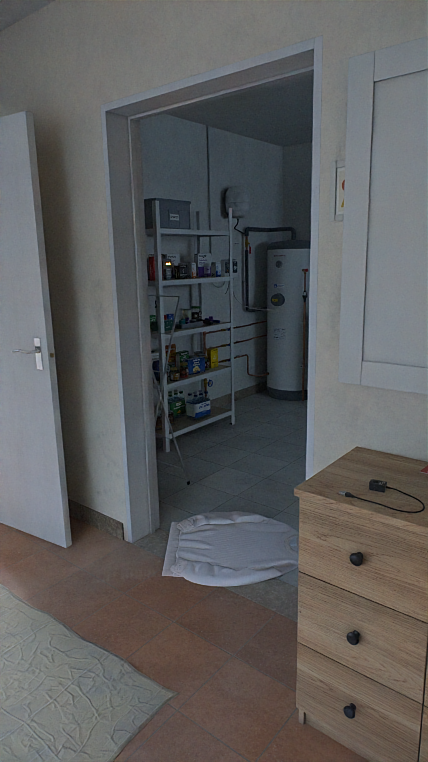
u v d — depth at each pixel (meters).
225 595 2.249
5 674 1.842
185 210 3.841
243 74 1.818
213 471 3.565
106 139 2.251
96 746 1.560
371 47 1.498
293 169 5.401
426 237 1.298
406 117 1.276
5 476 2.792
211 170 4.613
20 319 2.467
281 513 2.958
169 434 3.949
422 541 1.238
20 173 2.270
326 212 1.678
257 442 4.106
